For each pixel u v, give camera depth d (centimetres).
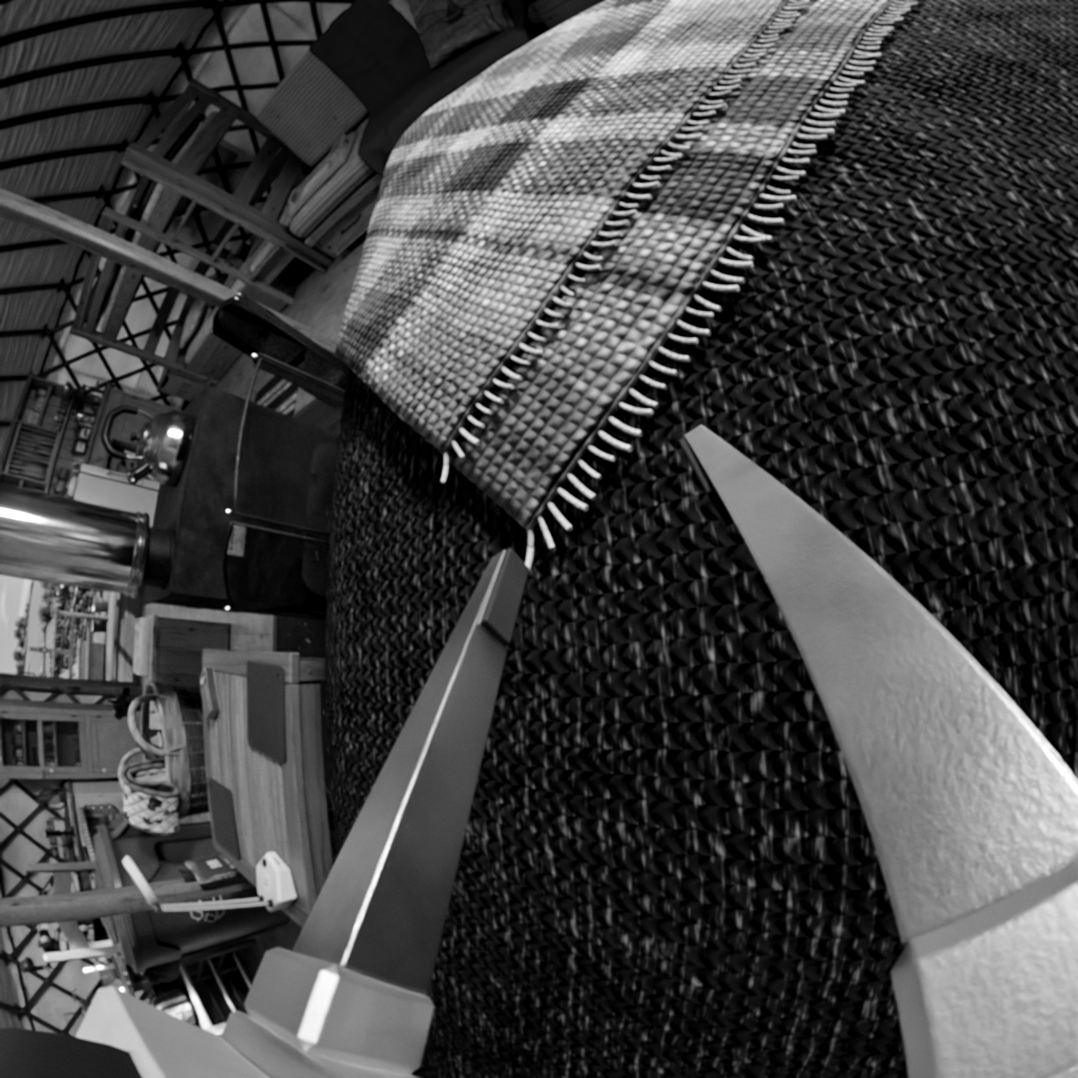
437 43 110.7
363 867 5.1
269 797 71.5
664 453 21.0
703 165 21.2
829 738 14.8
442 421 27.9
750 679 17.1
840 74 16.3
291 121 156.1
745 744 16.6
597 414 22.5
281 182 181.6
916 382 14.6
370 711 29.7
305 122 157.9
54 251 180.7
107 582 74.2
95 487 159.4
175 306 293.4
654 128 23.1
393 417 33.8
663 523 20.5
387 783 6.6
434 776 6.7
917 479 14.3
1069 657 9.6
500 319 27.3
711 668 18.1
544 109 31.0
